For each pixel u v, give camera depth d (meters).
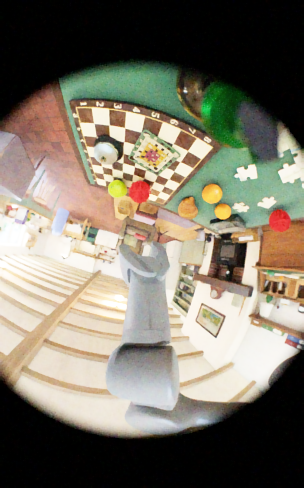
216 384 0.689
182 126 0.121
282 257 0.725
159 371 0.059
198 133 0.123
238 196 0.242
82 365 0.851
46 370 0.556
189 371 1.018
